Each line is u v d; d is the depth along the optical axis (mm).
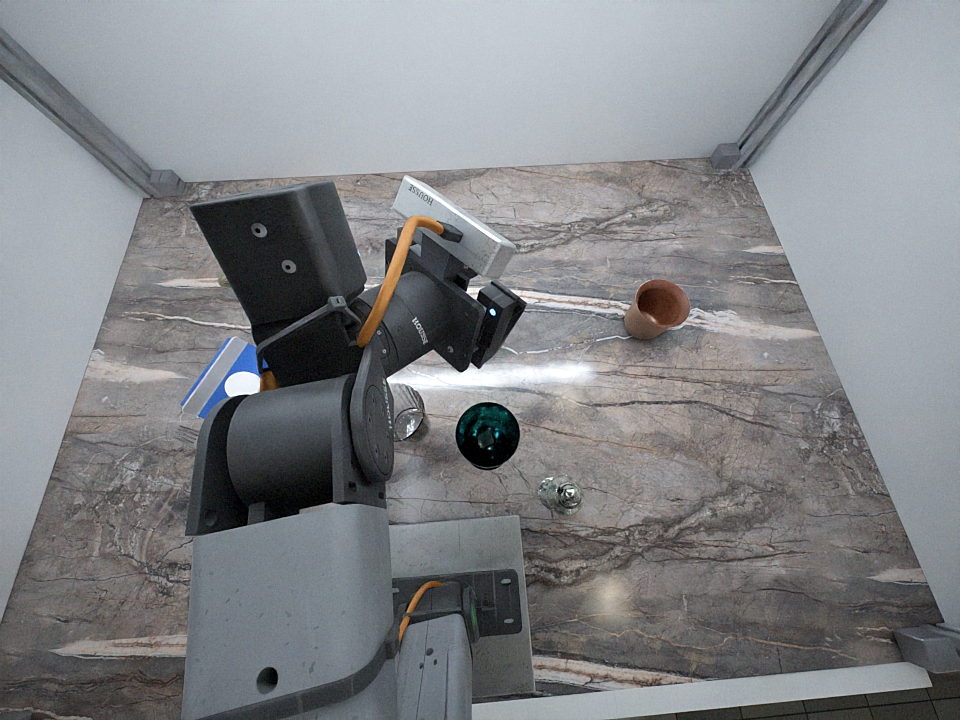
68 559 499
